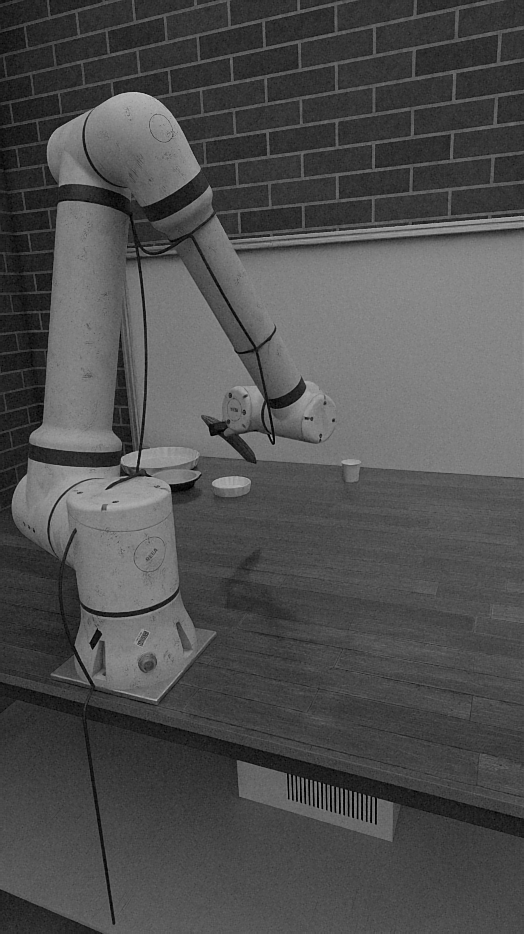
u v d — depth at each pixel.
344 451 2.030
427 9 1.652
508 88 1.631
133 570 0.881
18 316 2.415
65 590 1.248
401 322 1.847
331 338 1.943
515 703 0.854
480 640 1.008
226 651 1.009
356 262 1.850
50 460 0.996
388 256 1.810
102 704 0.907
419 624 1.064
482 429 1.842
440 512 1.587
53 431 1.007
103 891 1.220
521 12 1.576
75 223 0.964
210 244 0.971
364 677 0.926
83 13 2.022
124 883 1.235
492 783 0.719
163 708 0.876
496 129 1.667
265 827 1.350
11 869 1.277
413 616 1.091
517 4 1.575
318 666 0.958
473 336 1.781
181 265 2.072
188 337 2.136
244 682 0.926
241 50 1.864
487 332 1.763
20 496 1.064
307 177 1.891
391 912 1.154
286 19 1.792
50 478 1.000
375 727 0.819
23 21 2.111
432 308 1.803
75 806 1.429
